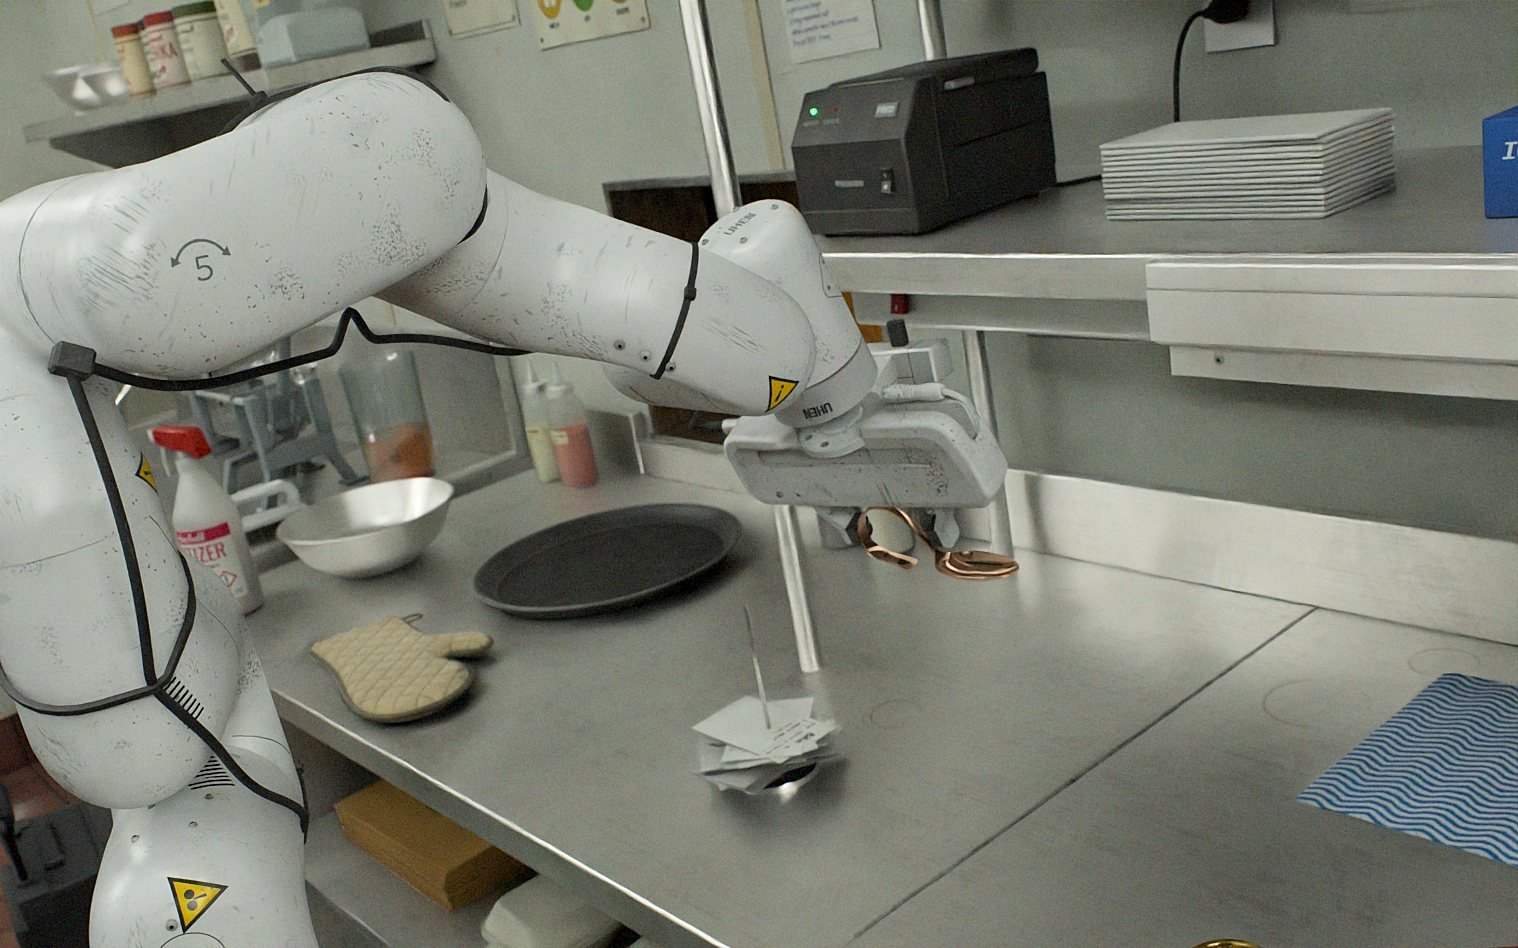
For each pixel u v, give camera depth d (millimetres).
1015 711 1374
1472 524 1336
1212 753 1241
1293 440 1448
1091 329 1211
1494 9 1179
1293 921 1017
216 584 746
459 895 1973
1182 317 991
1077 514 1662
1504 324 830
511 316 771
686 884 1200
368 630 1816
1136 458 1604
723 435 2213
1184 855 1112
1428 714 1234
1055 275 1093
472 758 1491
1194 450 1542
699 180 2013
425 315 768
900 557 1056
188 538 1995
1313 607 1465
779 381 833
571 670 1655
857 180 1286
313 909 2311
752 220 907
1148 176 1128
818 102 1322
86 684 630
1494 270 824
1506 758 1151
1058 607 1575
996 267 1134
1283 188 1043
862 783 1301
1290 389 1432
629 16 2013
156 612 644
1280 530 1464
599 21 2068
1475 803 1102
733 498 2136
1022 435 1721
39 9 3843
